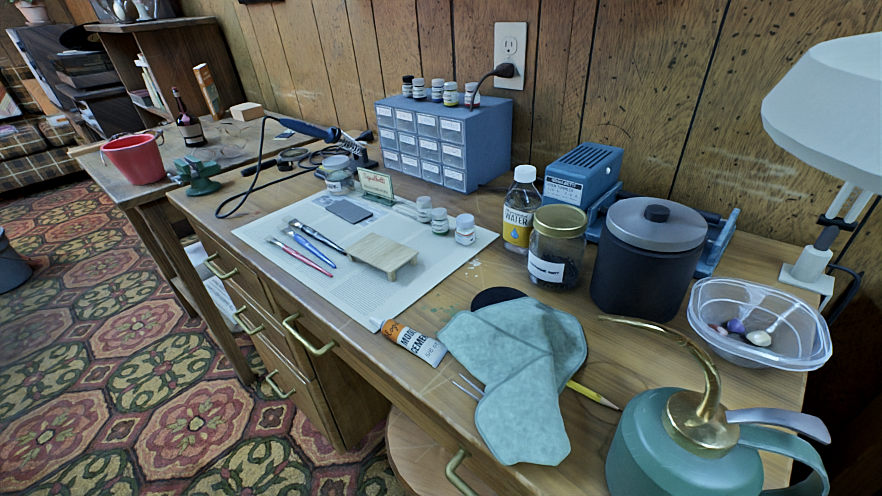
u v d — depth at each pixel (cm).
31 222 250.3
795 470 73.2
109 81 178.1
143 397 131.7
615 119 65.4
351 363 54.6
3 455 117.6
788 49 47.6
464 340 42.6
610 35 60.0
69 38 165.8
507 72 72.2
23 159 270.5
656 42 56.4
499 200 72.1
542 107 73.4
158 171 93.6
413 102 78.0
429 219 65.8
